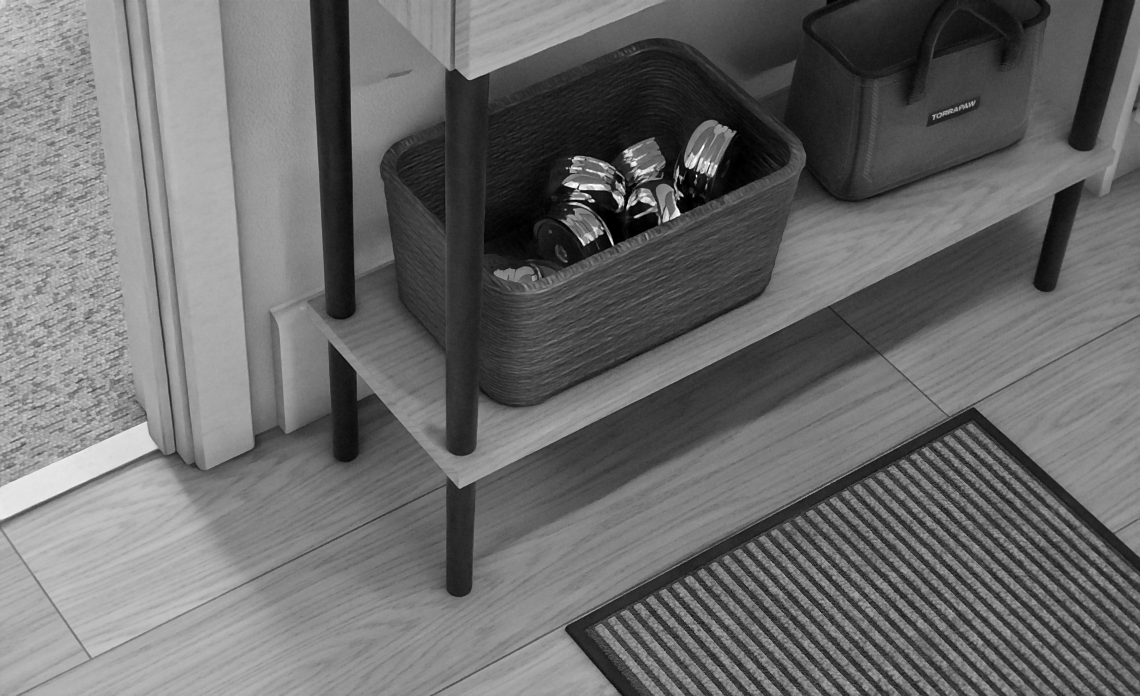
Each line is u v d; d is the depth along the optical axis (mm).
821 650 2023
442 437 1933
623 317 1946
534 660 2010
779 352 2282
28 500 2109
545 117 2037
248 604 2040
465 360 1838
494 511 2126
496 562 2084
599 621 2036
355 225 2078
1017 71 2139
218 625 2023
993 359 2287
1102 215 2441
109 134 1951
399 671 1997
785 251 2107
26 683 1973
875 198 2162
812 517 2125
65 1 2625
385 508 2123
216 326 2026
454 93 1645
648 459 2177
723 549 2097
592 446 2186
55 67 2543
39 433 2170
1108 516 2151
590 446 2186
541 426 1946
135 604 2036
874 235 2126
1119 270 2383
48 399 2201
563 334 1908
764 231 1986
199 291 1985
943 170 2193
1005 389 2259
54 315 2278
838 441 2203
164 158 1878
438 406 1957
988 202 2164
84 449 2154
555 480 2155
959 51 2082
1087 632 2048
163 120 1843
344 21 1798
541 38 1570
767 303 2059
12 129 2468
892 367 2274
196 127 1863
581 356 1948
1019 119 2183
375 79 1977
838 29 2142
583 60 2124
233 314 2029
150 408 2131
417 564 2079
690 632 2031
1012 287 2359
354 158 2023
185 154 1875
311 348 2123
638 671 1997
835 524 2122
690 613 2046
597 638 2023
